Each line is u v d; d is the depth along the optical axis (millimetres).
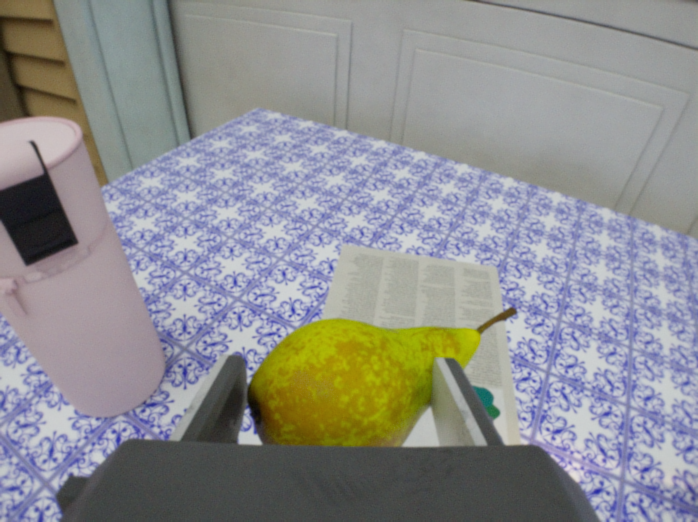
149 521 67
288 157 751
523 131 740
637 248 597
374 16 756
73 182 239
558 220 640
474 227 613
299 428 124
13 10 932
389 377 132
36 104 1142
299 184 680
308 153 766
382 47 785
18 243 212
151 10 935
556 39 634
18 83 1116
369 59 812
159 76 1035
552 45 642
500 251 573
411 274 527
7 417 349
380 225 604
